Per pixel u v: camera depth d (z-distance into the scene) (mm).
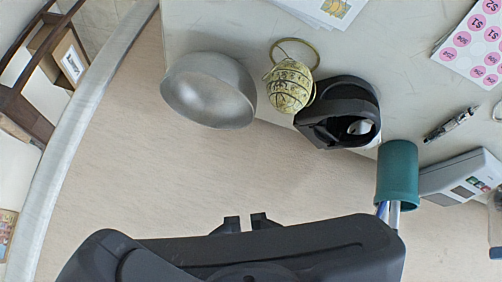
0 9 764
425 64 214
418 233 438
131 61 436
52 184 321
